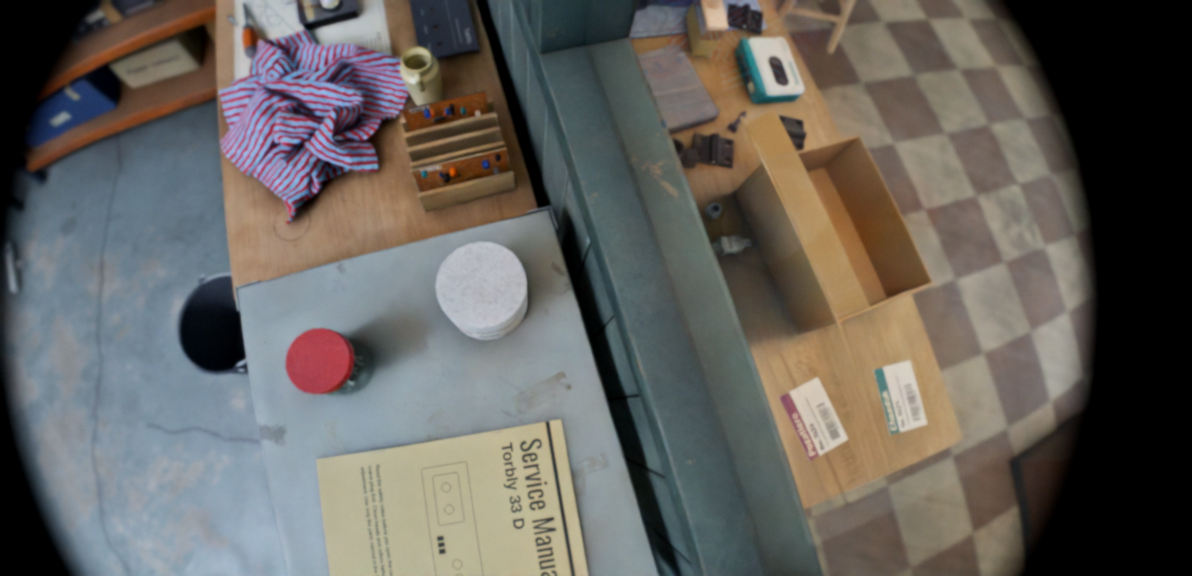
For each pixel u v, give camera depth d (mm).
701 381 468
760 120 475
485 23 1037
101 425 1455
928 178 1773
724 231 715
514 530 542
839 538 1460
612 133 527
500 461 558
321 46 777
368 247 748
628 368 558
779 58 754
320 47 776
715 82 775
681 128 737
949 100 1870
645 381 468
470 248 526
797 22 1920
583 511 553
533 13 515
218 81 812
